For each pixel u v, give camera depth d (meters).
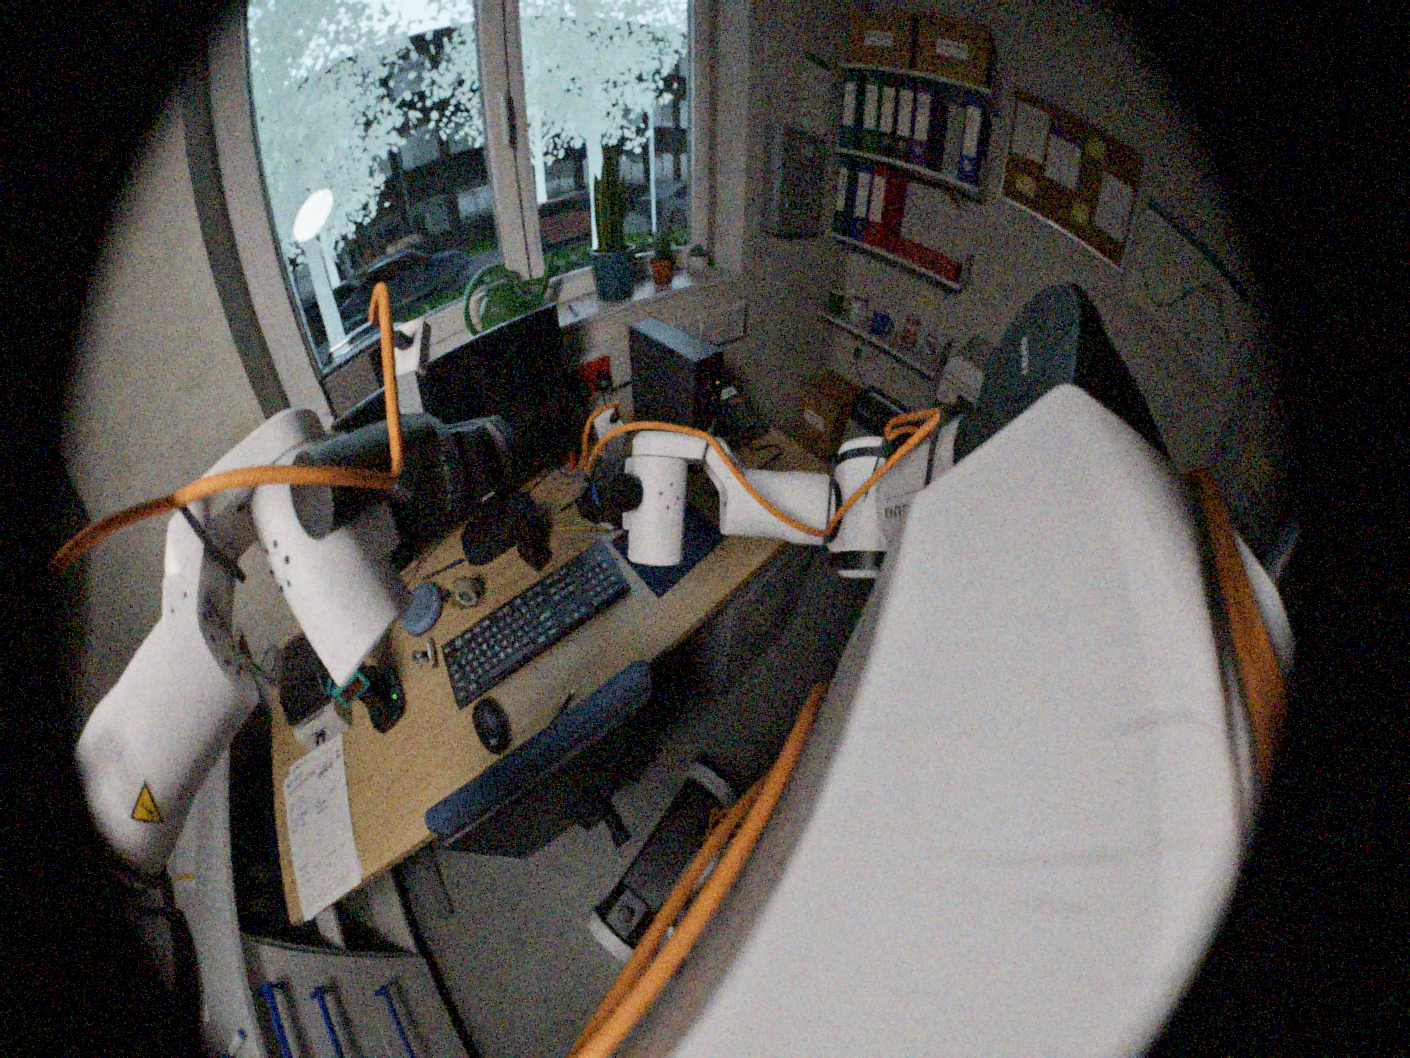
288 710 0.473
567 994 0.776
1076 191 0.556
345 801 0.479
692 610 0.784
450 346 0.906
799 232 1.223
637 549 0.402
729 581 0.827
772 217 1.135
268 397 0.492
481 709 0.609
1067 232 0.678
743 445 1.083
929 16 0.518
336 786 0.490
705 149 1.069
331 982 0.316
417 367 0.216
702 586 0.820
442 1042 0.483
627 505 0.376
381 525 0.163
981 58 0.488
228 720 0.075
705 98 0.939
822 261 1.540
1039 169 0.651
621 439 0.509
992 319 1.170
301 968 0.263
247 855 0.416
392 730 0.593
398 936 0.703
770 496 0.393
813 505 0.390
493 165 0.701
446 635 0.738
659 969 0.069
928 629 0.058
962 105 0.761
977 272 1.134
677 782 1.240
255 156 0.237
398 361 0.214
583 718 0.503
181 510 0.059
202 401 0.315
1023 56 0.414
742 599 1.005
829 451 1.978
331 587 0.126
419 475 0.179
